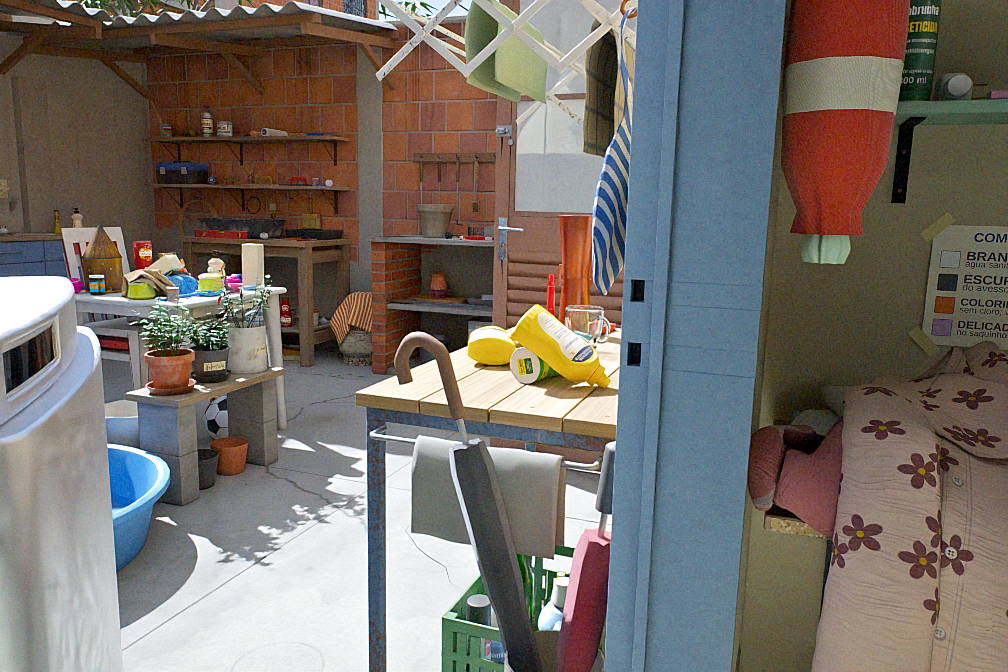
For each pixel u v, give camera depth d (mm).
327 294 5612
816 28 829
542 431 1167
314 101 5409
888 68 821
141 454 2667
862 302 1241
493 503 1080
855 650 800
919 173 1184
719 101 810
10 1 4061
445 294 5063
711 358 855
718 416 862
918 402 945
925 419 896
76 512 901
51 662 805
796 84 856
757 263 821
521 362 1351
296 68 5418
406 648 1911
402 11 1239
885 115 834
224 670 1807
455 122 5053
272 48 5473
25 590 762
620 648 950
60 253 4894
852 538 810
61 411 852
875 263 1226
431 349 1069
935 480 800
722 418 861
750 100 799
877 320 1237
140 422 2768
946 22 1140
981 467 835
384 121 5235
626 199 962
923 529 789
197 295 3208
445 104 5063
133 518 2271
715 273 839
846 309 1251
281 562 2351
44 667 792
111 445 2745
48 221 5205
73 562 883
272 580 2239
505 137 3122
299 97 5450
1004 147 1138
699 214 835
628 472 910
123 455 2709
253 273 3522
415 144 5181
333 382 4711
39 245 4752
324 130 5414
